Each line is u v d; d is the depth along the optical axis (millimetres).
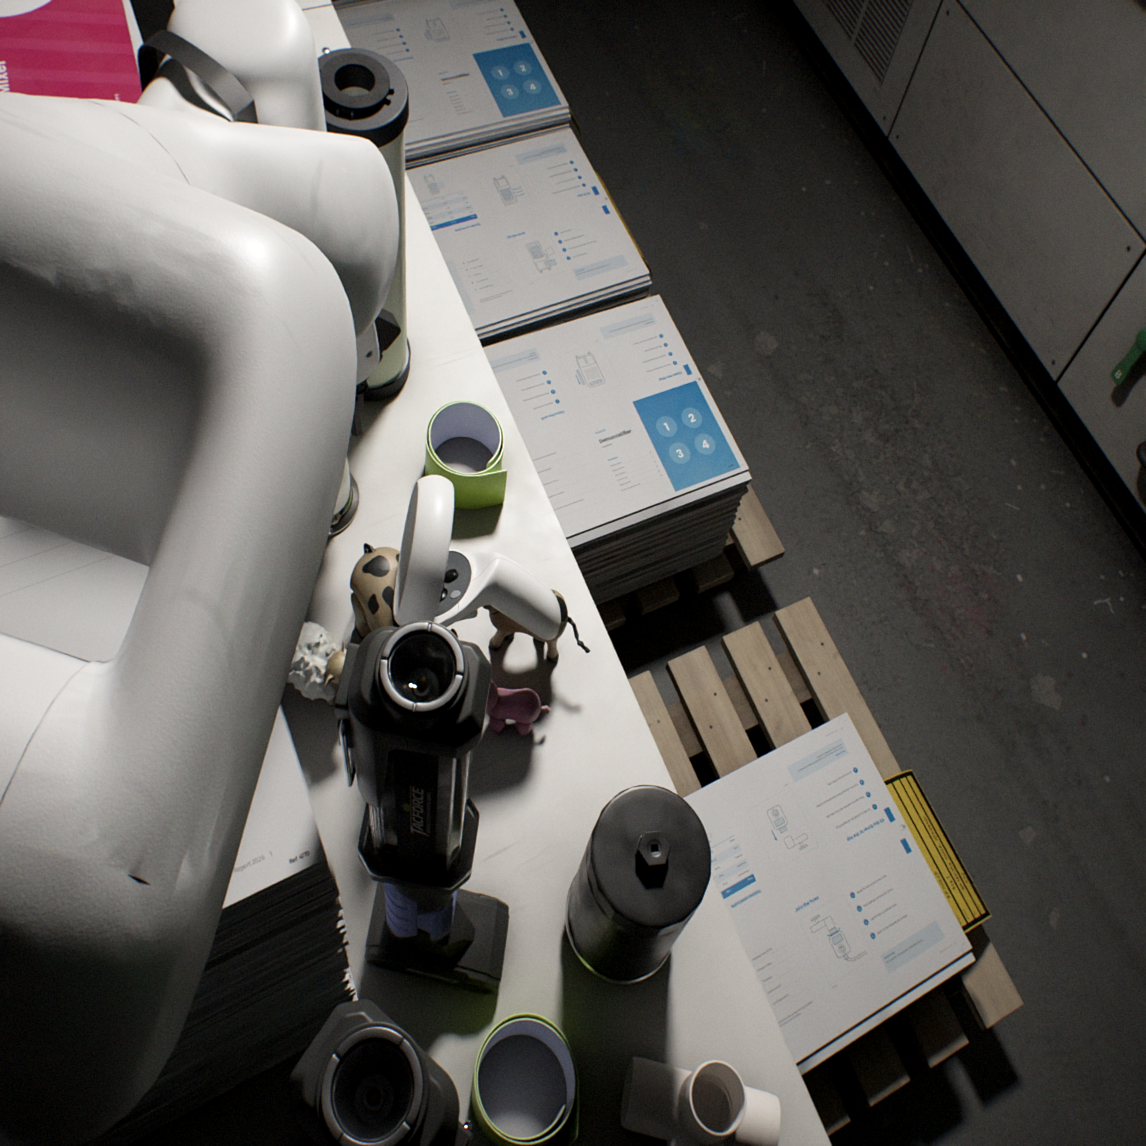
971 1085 1601
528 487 888
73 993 190
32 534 489
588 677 818
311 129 549
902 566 2006
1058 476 2163
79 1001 191
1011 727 1886
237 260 249
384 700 411
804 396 2158
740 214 2367
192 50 503
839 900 1424
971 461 2147
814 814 1473
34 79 670
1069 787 1850
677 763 1608
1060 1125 1594
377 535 846
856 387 2189
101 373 238
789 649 1740
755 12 2704
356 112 701
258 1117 653
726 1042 714
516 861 747
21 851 190
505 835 754
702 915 749
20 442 242
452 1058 684
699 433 1643
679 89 2526
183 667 212
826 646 1738
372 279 457
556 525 875
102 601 479
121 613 478
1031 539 2081
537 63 1970
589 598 849
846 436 2127
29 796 194
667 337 1721
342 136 500
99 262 238
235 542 226
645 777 789
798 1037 1336
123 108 350
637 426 1631
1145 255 1844
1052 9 1886
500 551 857
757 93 2562
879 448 2126
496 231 1780
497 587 716
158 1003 205
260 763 249
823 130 2537
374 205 453
